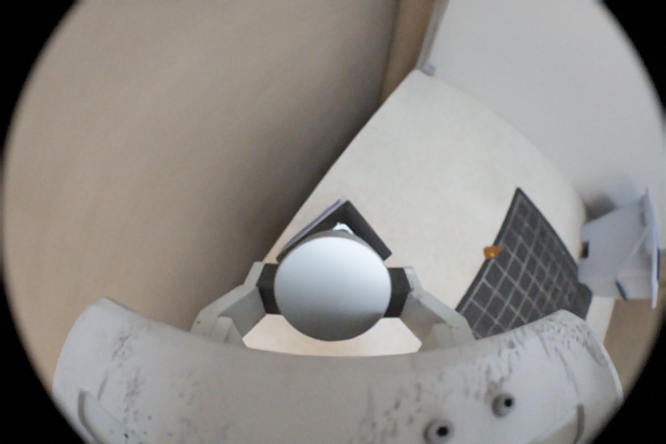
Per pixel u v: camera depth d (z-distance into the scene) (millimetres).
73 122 69
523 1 148
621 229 197
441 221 405
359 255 68
